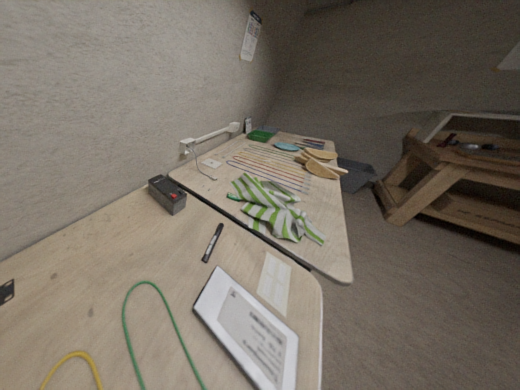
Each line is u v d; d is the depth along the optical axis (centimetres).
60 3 28.4
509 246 96.4
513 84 94.6
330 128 159.3
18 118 30.0
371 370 53.2
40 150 34.5
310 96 163.5
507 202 105.8
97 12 32.8
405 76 120.2
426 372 53.0
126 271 34.5
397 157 133.8
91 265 35.6
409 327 63.0
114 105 43.1
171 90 57.0
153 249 39.2
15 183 33.4
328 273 34.7
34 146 33.4
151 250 39.0
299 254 38.6
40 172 36.0
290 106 178.4
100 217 48.5
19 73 27.9
